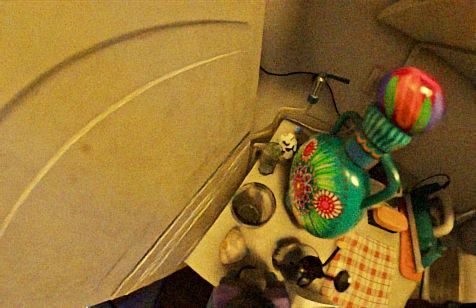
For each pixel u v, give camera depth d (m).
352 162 0.118
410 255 0.128
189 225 0.293
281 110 0.432
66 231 0.050
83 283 0.061
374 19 0.119
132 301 0.382
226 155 0.293
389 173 0.076
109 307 0.143
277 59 0.355
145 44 0.062
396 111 0.057
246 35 0.143
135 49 0.059
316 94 0.304
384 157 0.084
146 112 0.091
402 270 0.117
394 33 0.107
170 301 0.615
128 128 0.083
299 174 0.213
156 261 0.214
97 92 0.053
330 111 0.368
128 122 0.081
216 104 0.170
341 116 0.151
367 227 0.224
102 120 0.062
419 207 0.162
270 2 0.226
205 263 0.214
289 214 0.274
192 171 0.197
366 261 0.170
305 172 0.193
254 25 0.142
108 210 0.088
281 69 0.374
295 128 0.416
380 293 0.109
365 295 0.121
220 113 0.190
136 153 0.099
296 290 0.145
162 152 0.127
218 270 0.206
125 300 0.334
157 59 0.076
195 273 0.784
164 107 0.105
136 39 0.055
